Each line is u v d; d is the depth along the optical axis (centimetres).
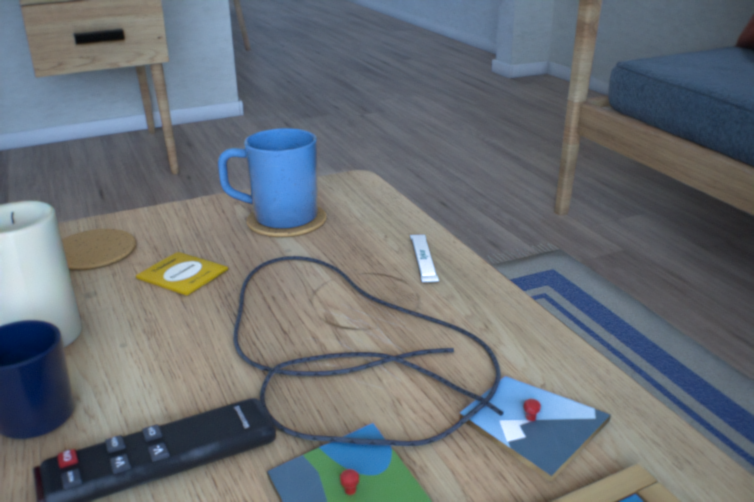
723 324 148.2
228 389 60.1
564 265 170.1
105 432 55.6
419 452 53.3
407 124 266.3
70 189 216.6
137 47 204.5
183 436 52.7
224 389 60.1
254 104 291.9
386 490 49.2
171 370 62.4
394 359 62.4
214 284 75.3
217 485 50.6
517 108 282.3
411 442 53.3
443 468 51.8
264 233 85.0
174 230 86.8
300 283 75.3
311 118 274.3
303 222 85.7
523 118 271.1
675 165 157.7
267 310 70.8
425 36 405.0
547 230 187.7
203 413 55.0
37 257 61.1
